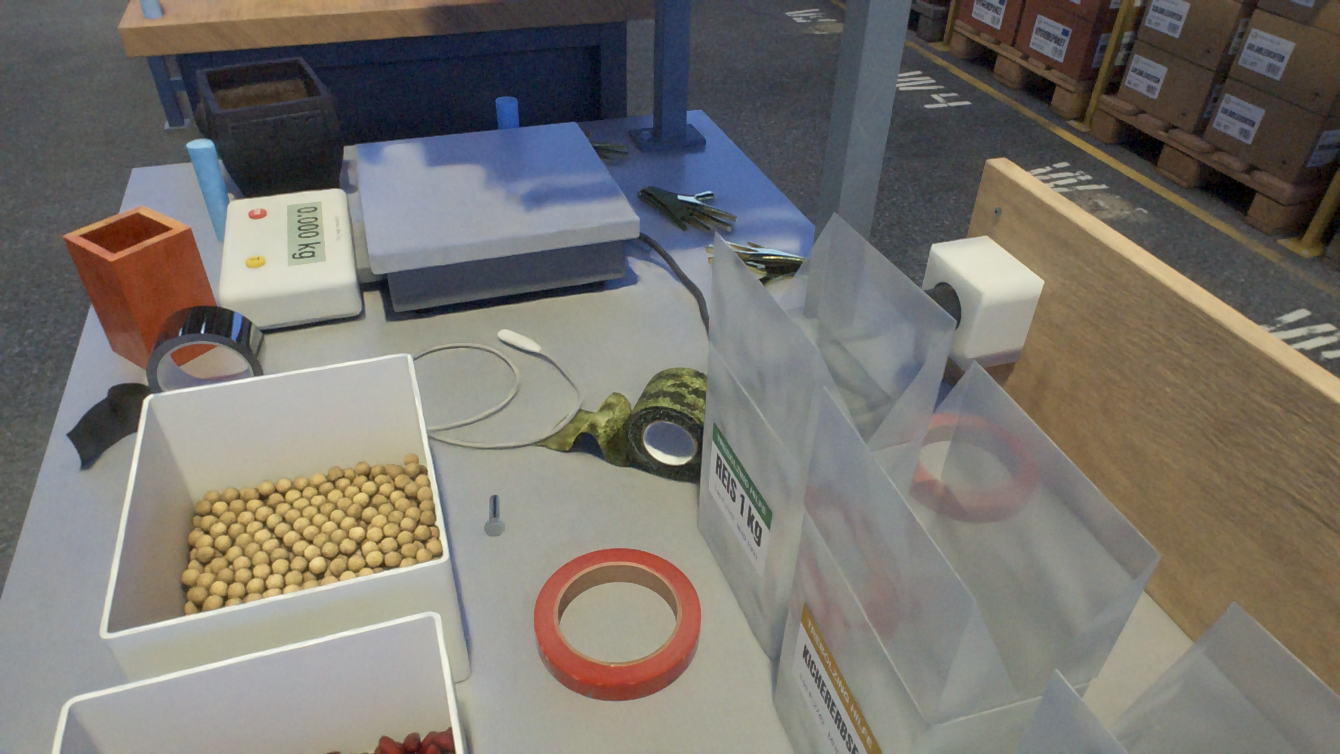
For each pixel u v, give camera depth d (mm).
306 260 841
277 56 1278
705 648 570
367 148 964
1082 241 612
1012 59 3576
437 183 900
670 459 686
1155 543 597
